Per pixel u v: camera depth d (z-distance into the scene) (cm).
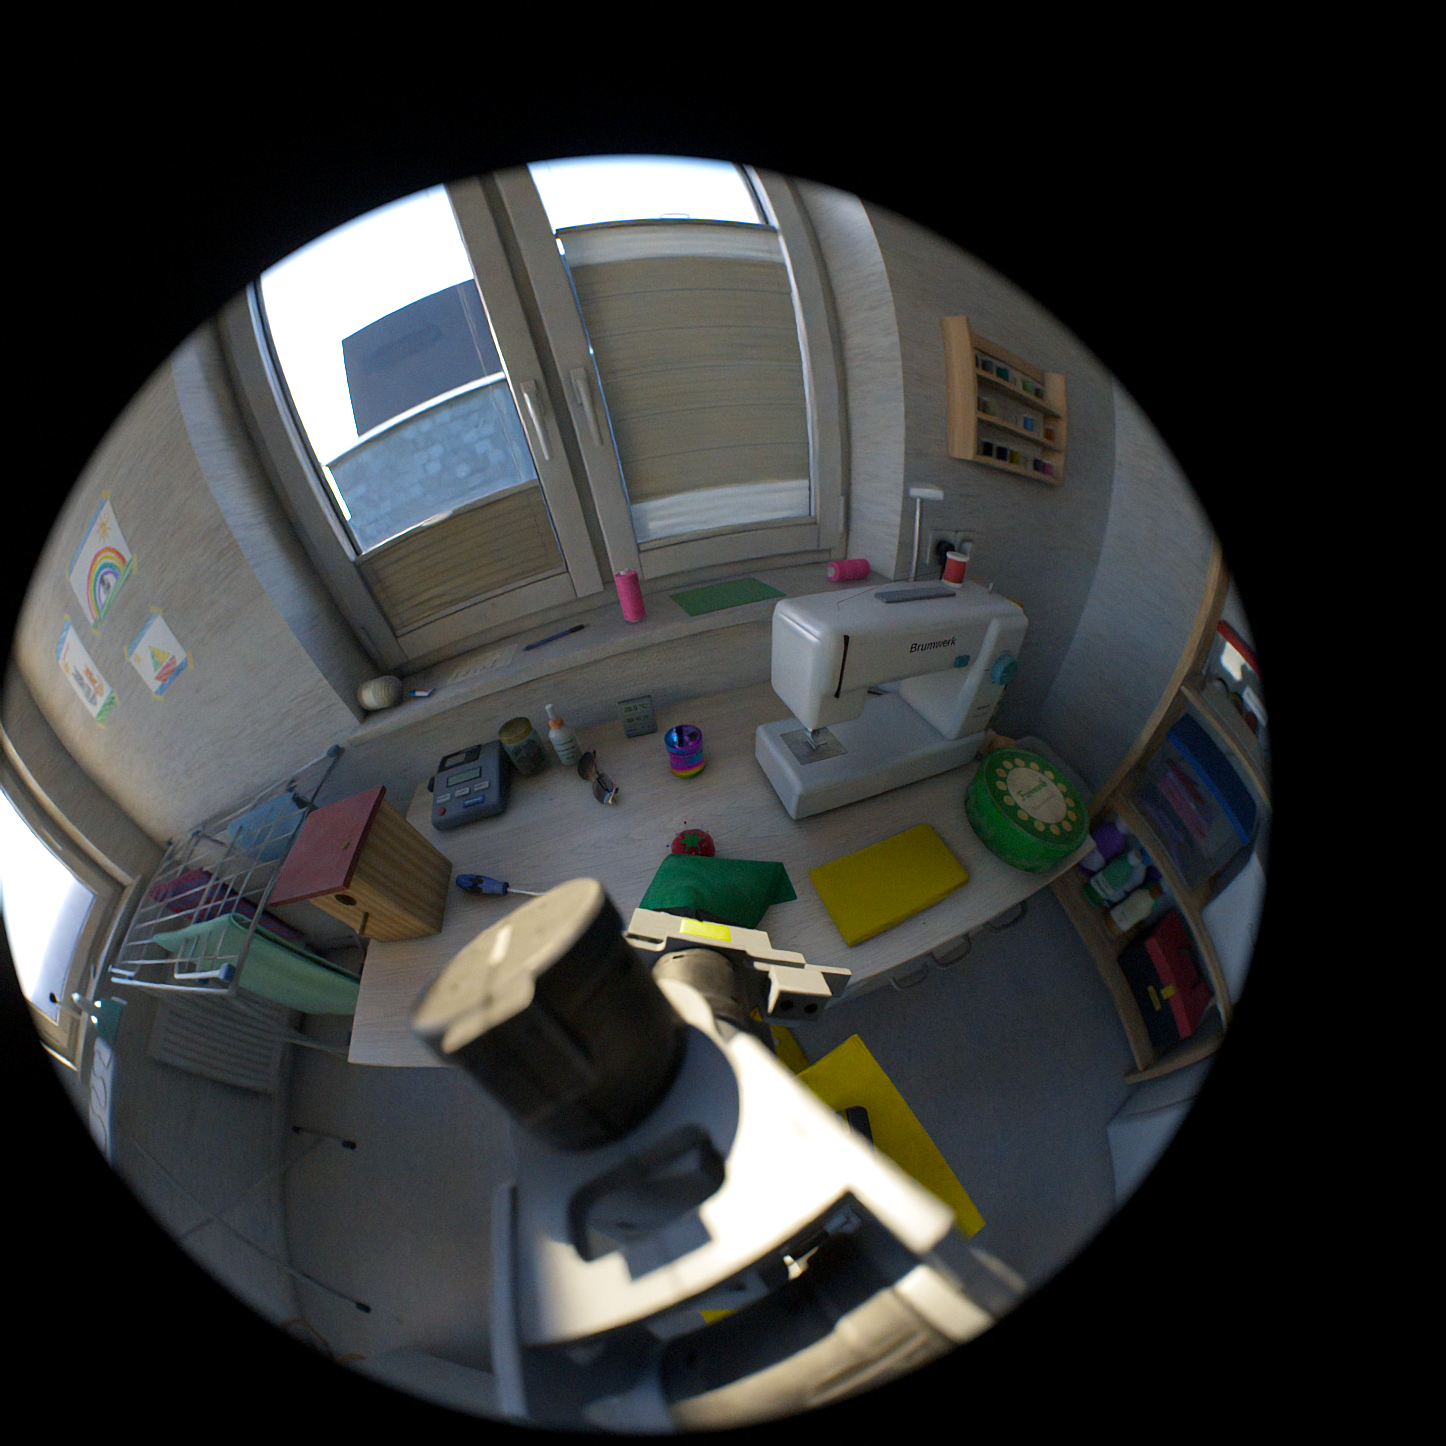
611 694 72.6
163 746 51.8
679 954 17.7
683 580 73.2
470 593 66.3
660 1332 34.8
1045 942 75.9
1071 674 79.2
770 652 70.7
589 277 25.8
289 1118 81.8
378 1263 46.3
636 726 68.3
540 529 60.2
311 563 52.8
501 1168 73.7
